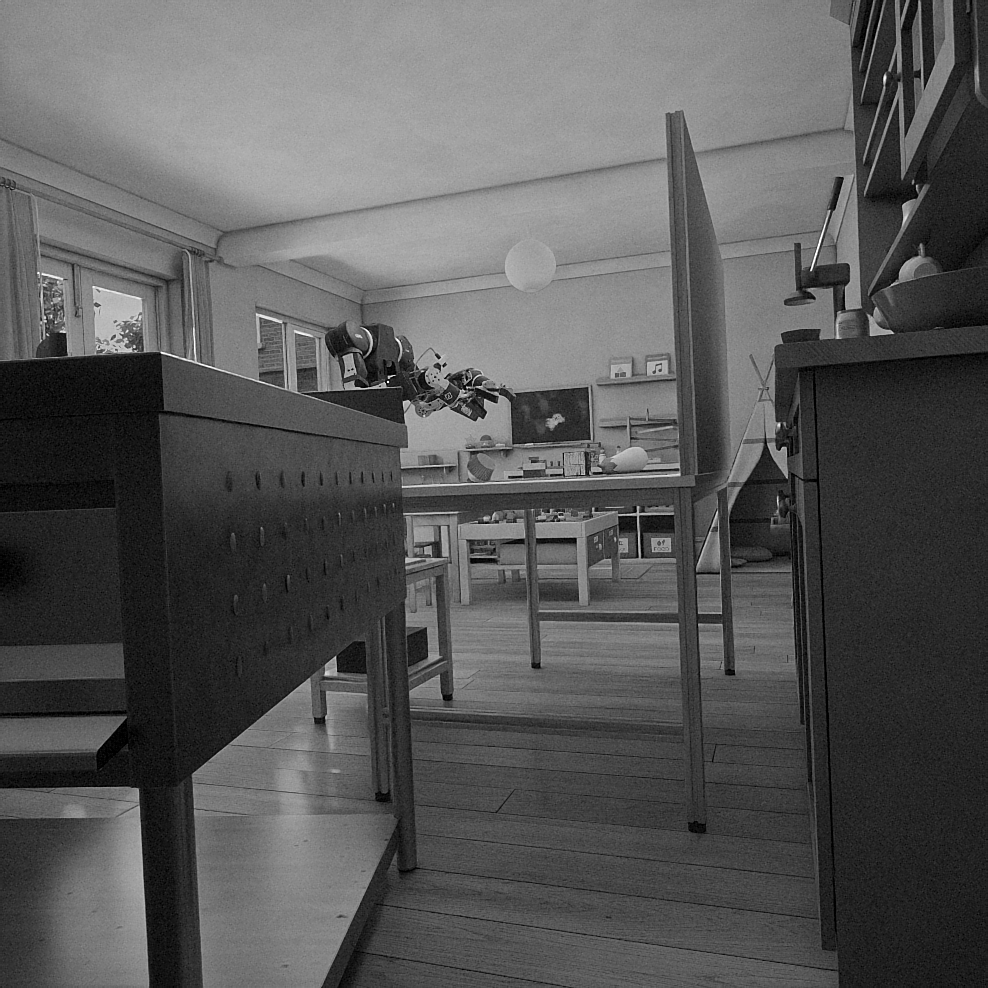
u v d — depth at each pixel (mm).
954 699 1037
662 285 6634
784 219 5827
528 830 1697
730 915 1343
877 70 2176
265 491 841
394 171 4583
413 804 1548
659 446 6680
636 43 3321
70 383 617
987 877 1031
